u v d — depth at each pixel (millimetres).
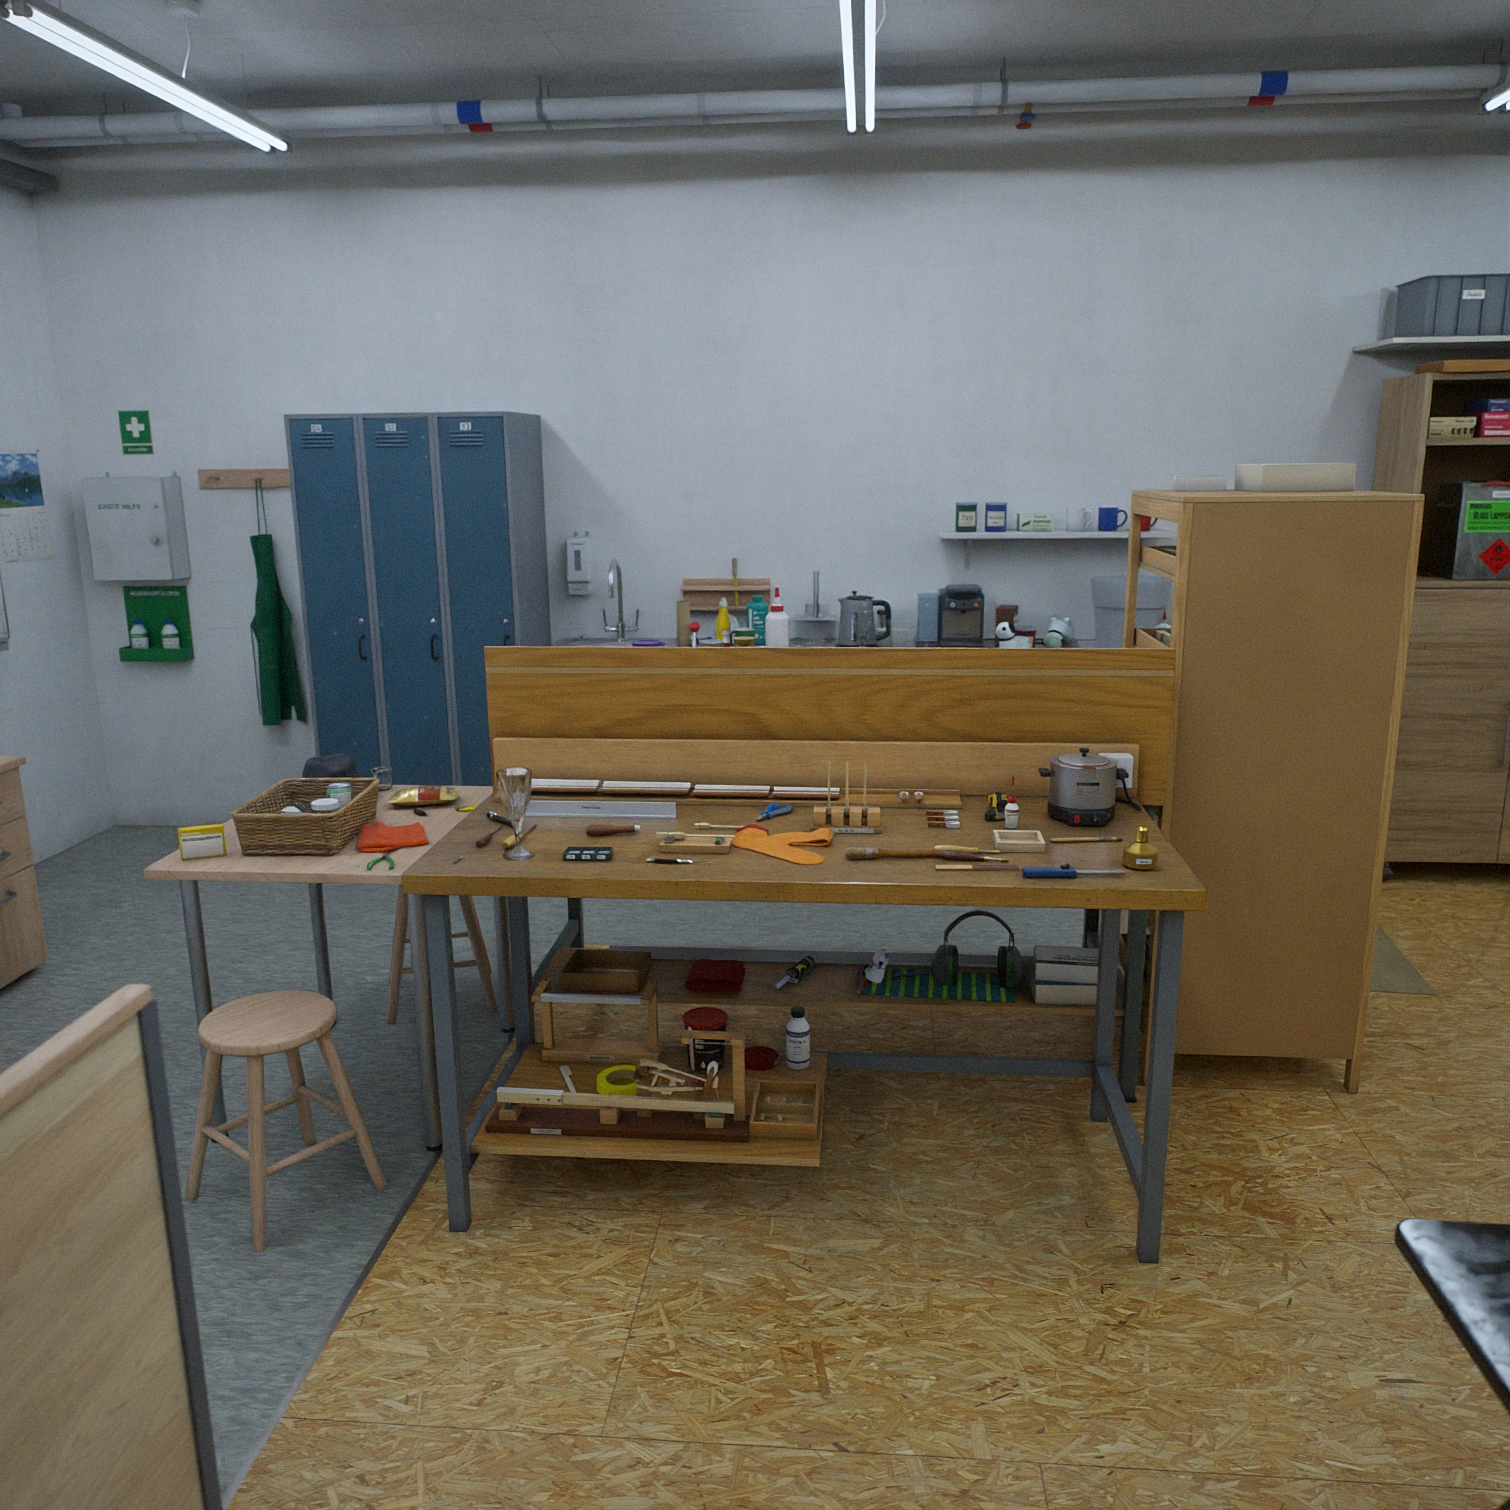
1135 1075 3293
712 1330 2463
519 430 5006
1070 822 2827
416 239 5202
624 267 5155
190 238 5283
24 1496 1210
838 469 5267
